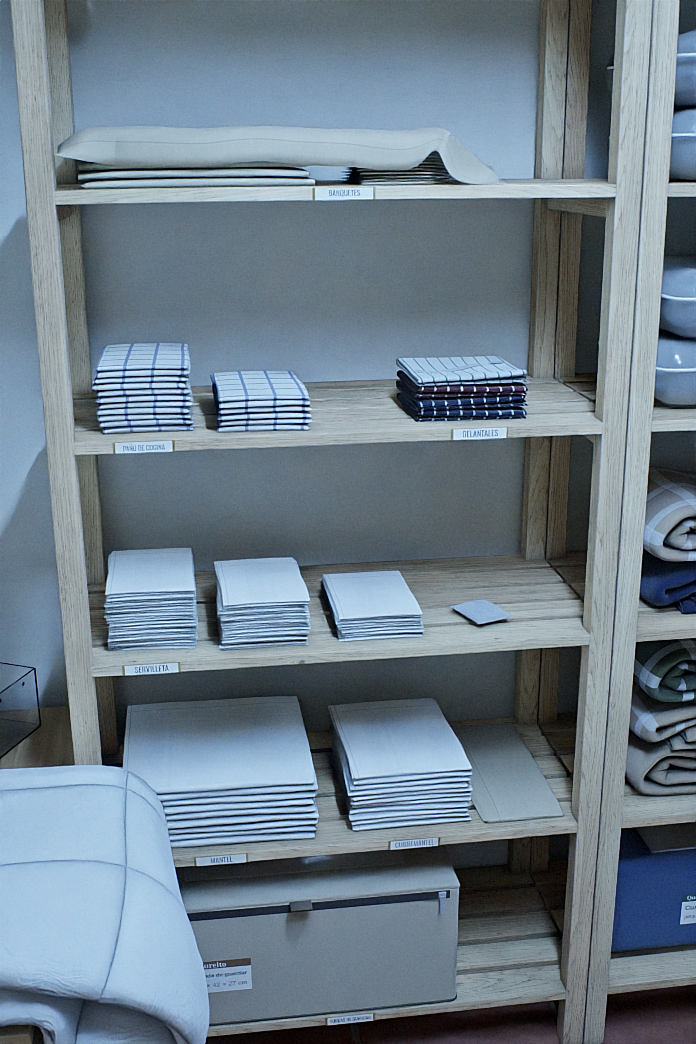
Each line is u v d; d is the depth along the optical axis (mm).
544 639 2011
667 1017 2370
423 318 2271
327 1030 2347
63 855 1661
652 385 1896
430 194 1758
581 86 2125
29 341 2181
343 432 1852
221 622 1960
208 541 2347
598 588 1994
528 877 2610
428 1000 2218
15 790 1820
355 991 2188
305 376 2274
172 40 2058
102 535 2268
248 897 2114
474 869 2642
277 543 2369
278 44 2084
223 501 2327
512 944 2387
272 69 2096
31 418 2224
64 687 2399
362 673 2483
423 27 2109
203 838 2075
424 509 2391
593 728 2076
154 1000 1518
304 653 1957
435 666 2502
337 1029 2349
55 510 1822
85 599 1874
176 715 2292
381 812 2123
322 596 2221
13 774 1856
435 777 2110
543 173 2163
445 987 2214
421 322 2273
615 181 1794
